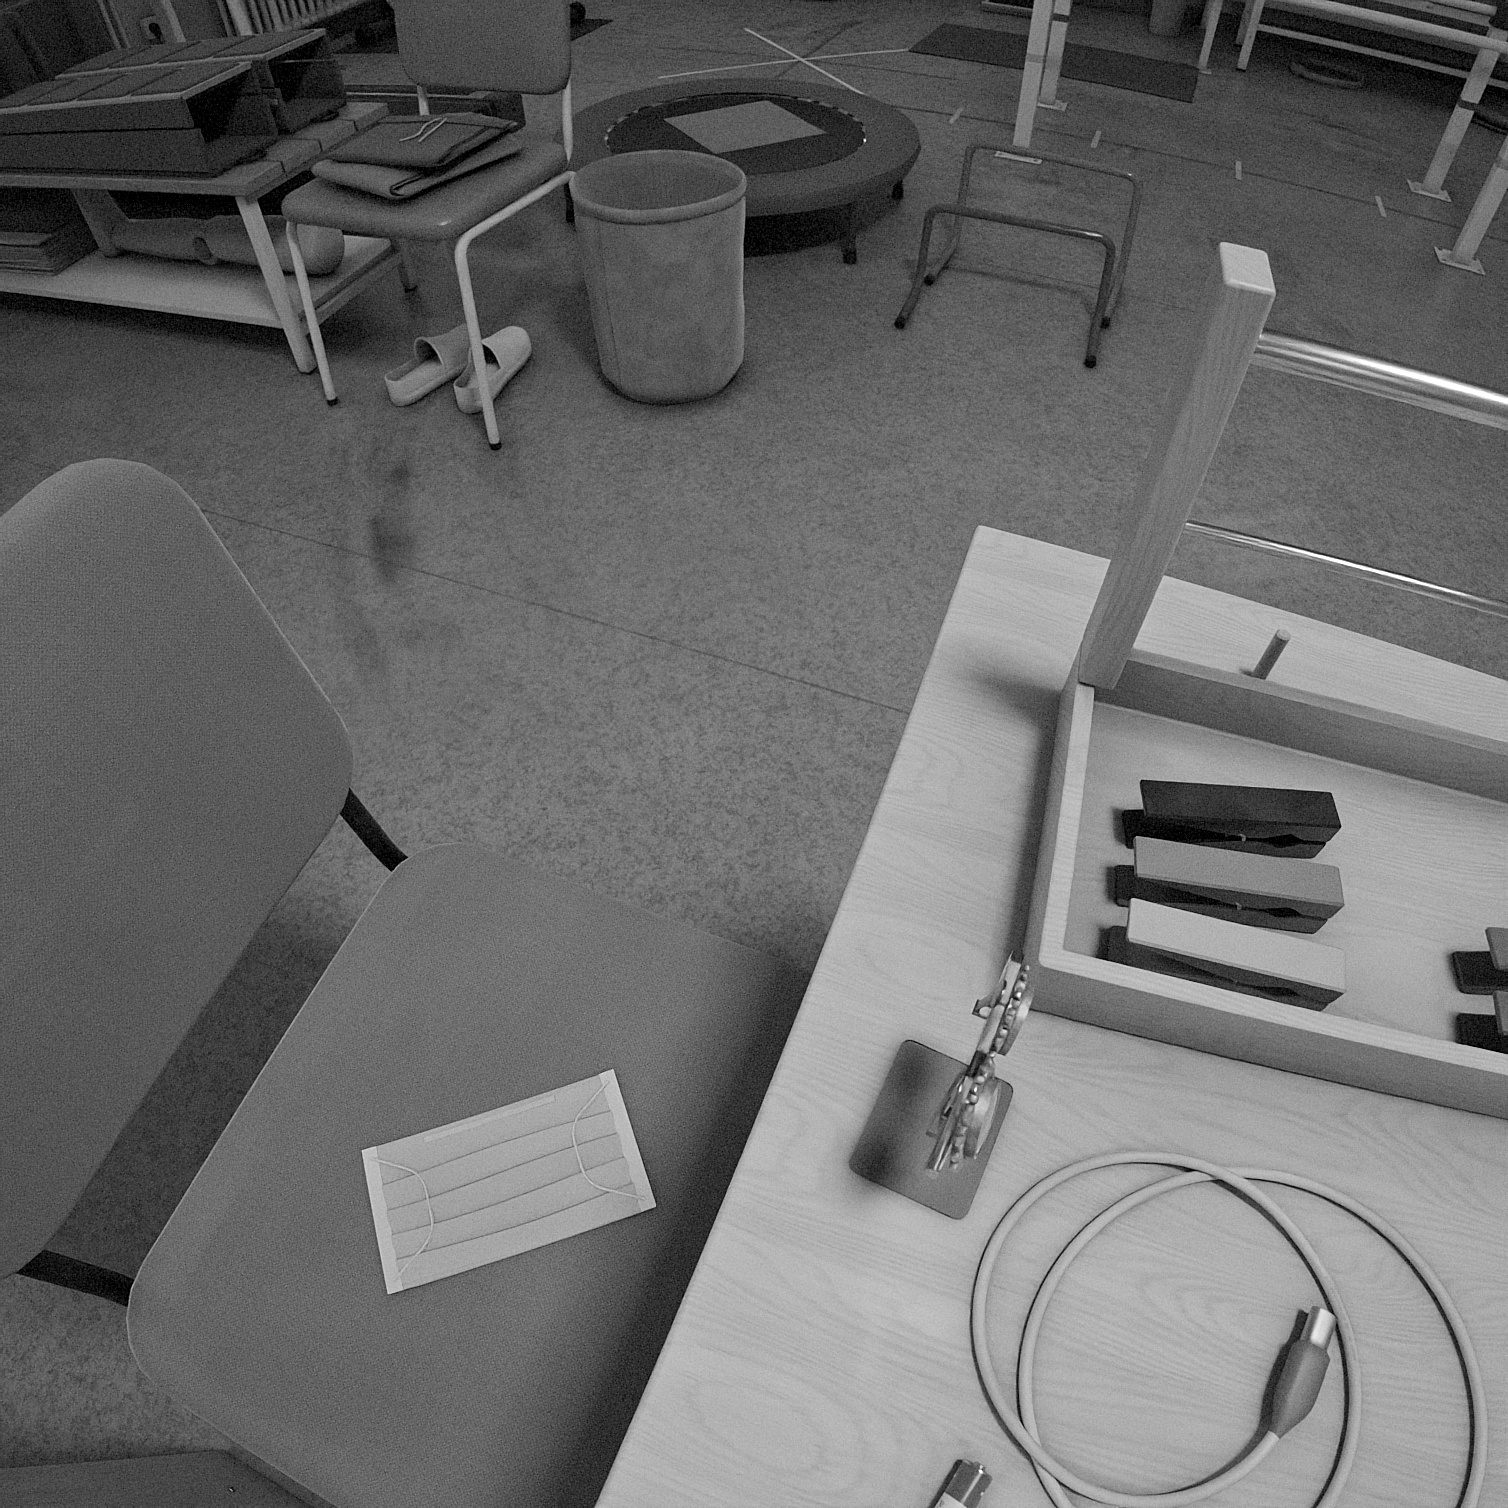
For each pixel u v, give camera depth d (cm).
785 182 203.4
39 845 41.3
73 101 160.0
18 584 38.8
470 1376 48.5
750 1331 27.3
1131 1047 32.7
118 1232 91.6
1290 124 313.0
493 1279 51.7
